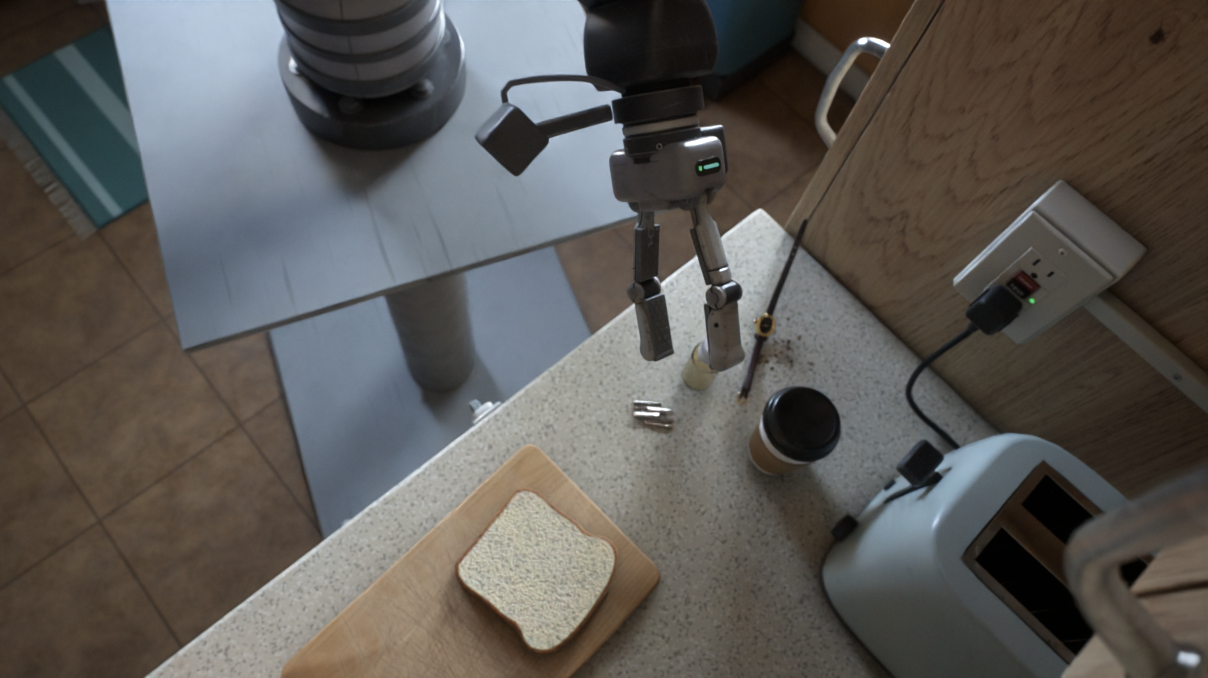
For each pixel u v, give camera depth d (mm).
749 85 2134
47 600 1500
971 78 589
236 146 893
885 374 811
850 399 797
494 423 758
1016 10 533
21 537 1540
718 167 402
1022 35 540
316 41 790
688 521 735
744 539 733
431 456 1652
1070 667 235
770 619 706
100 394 1664
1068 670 234
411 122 880
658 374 791
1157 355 591
